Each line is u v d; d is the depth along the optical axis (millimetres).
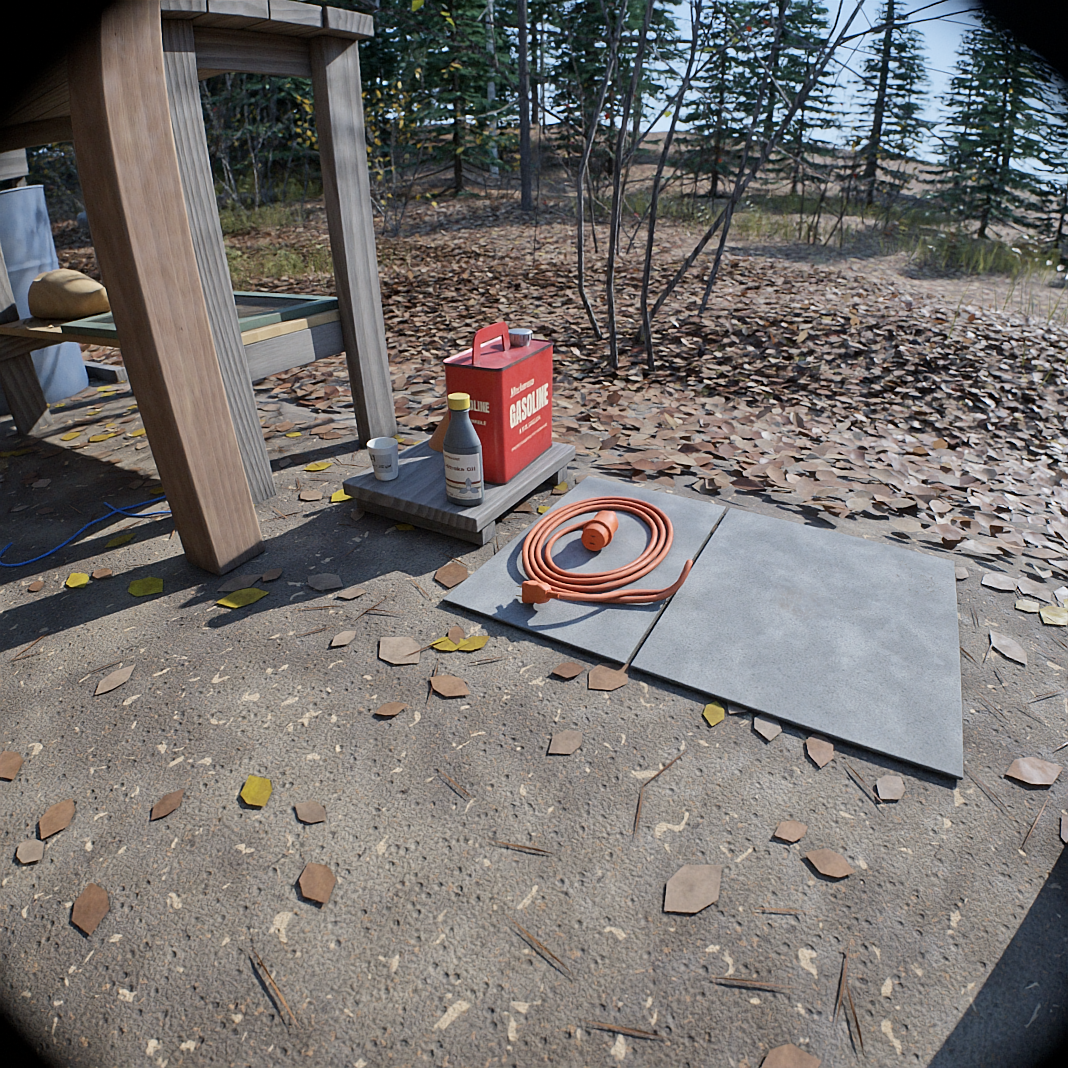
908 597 850
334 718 669
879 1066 379
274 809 568
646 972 447
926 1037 391
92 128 593
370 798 582
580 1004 427
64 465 1265
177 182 679
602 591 862
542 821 563
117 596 860
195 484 825
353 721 666
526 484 1042
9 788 566
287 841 539
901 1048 387
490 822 561
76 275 1283
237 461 876
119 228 647
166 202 676
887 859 521
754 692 693
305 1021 411
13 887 475
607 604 835
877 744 624
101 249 682
